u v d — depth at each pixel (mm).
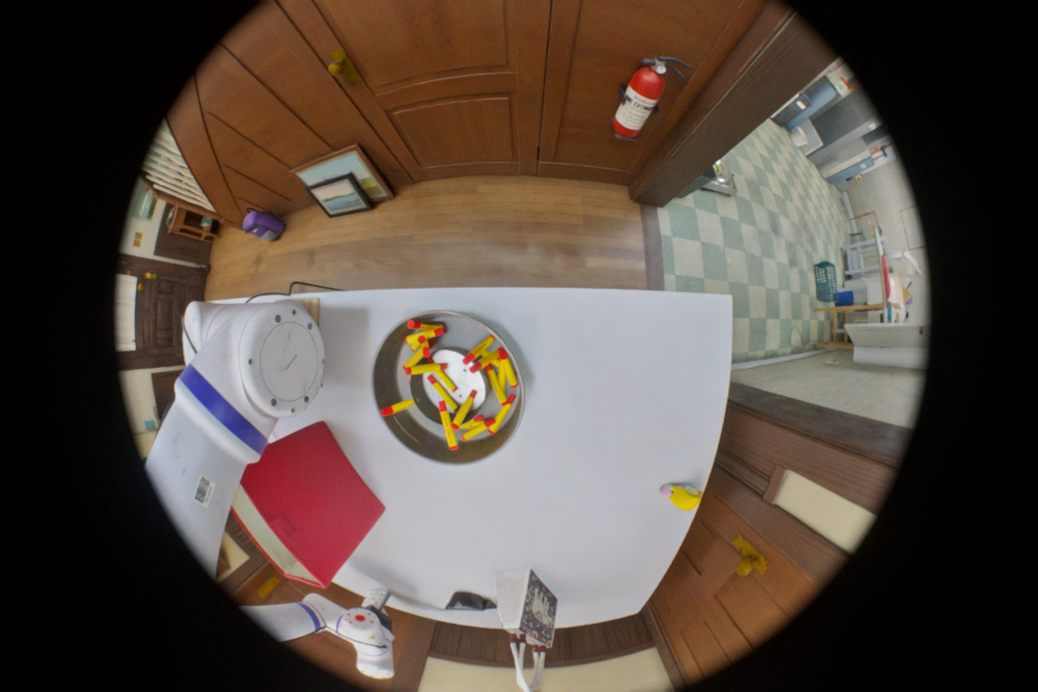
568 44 385
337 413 415
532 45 402
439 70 476
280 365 196
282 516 166
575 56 431
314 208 1174
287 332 212
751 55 165
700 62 316
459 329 420
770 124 1218
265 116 351
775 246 1163
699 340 420
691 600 266
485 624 384
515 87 579
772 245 1163
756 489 294
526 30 347
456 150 935
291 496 213
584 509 408
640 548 401
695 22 187
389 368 384
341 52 281
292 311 227
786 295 1150
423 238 1162
